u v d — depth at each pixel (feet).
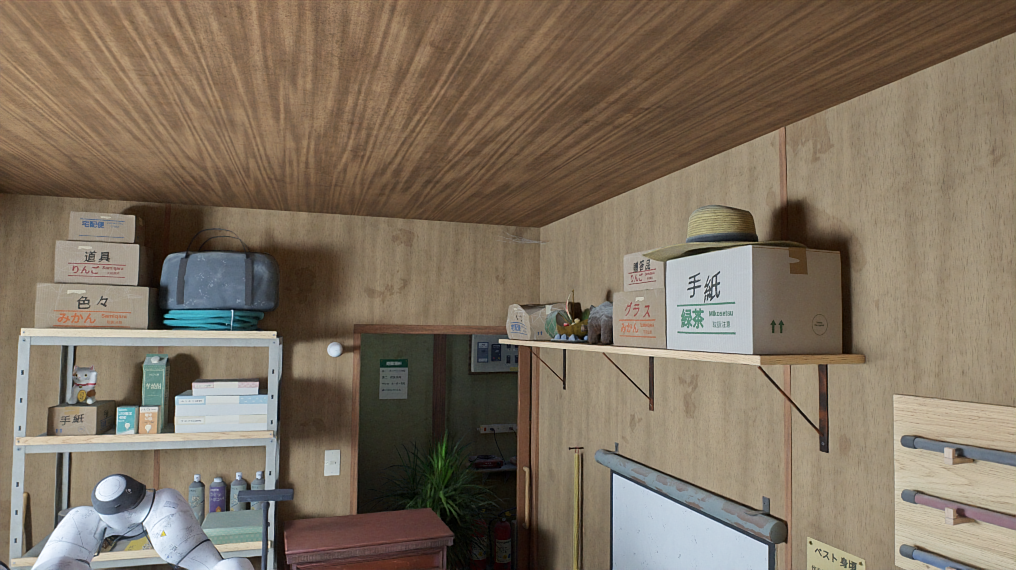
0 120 5.257
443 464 10.923
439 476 10.976
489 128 5.471
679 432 6.649
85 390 7.720
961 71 3.807
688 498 6.109
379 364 14.948
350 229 9.789
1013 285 3.484
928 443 3.800
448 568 11.355
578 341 7.502
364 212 9.563
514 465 15.276
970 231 3.736
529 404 10.805
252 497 6.284
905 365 4.134
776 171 5.376
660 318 5.494
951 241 3.852
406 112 5.079
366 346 14.874
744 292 4.349
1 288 8.207
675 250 4.795
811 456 4.892
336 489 9.479
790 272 4.379
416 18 3.515
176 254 8.063
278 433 9.207
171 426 8.466
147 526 4.863
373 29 3.649
